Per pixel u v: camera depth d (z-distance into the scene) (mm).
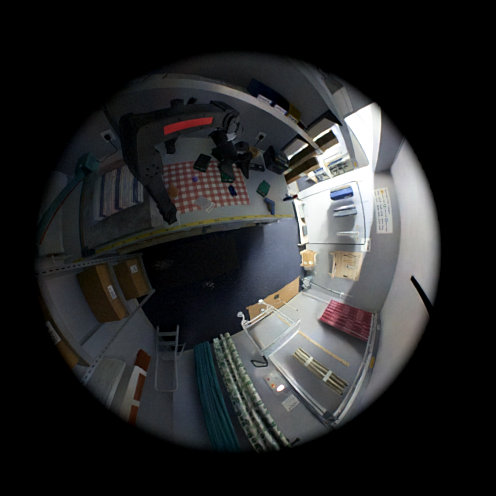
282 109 152
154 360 613
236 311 1646
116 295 421
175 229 454
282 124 328
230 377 694
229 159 240
